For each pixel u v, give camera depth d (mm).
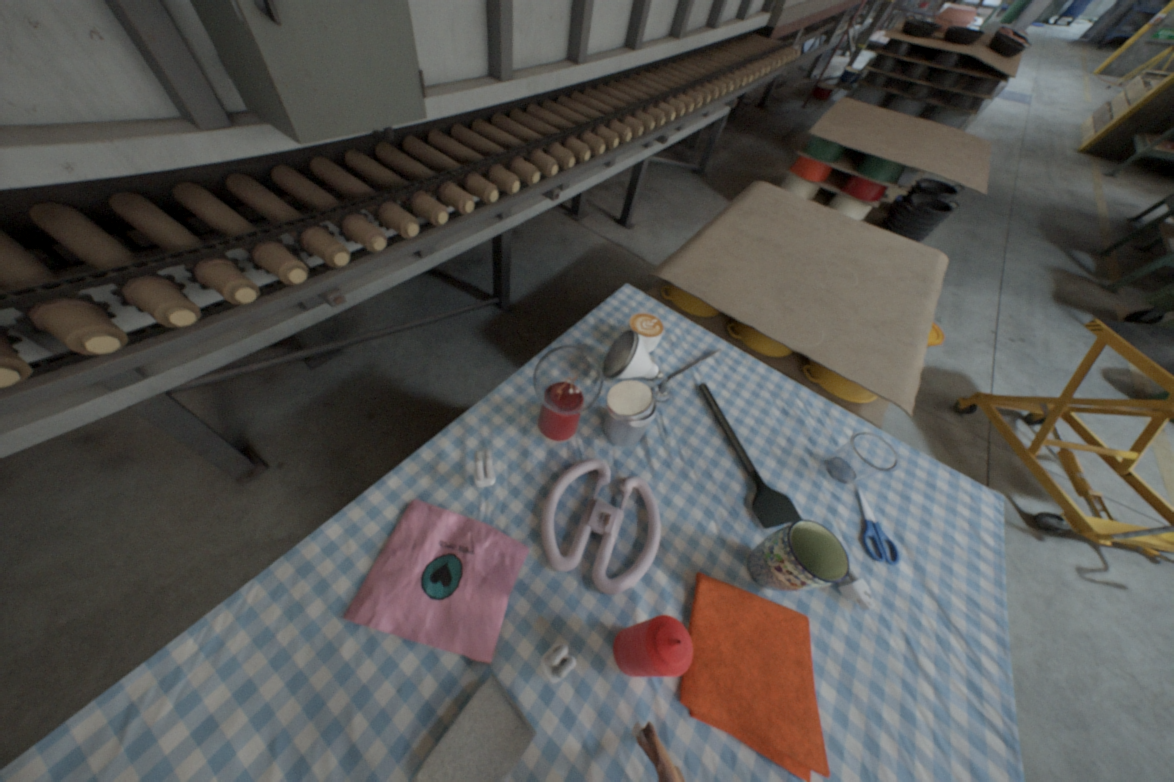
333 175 1088
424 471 679
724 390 905
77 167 821
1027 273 3424
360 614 539
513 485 687
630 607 600
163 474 1475
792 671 579
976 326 2869
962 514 800
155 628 1228
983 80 3383
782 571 571
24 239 873
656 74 2157
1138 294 3382
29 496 1396
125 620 1234
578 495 695
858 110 3285
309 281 981
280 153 1082
